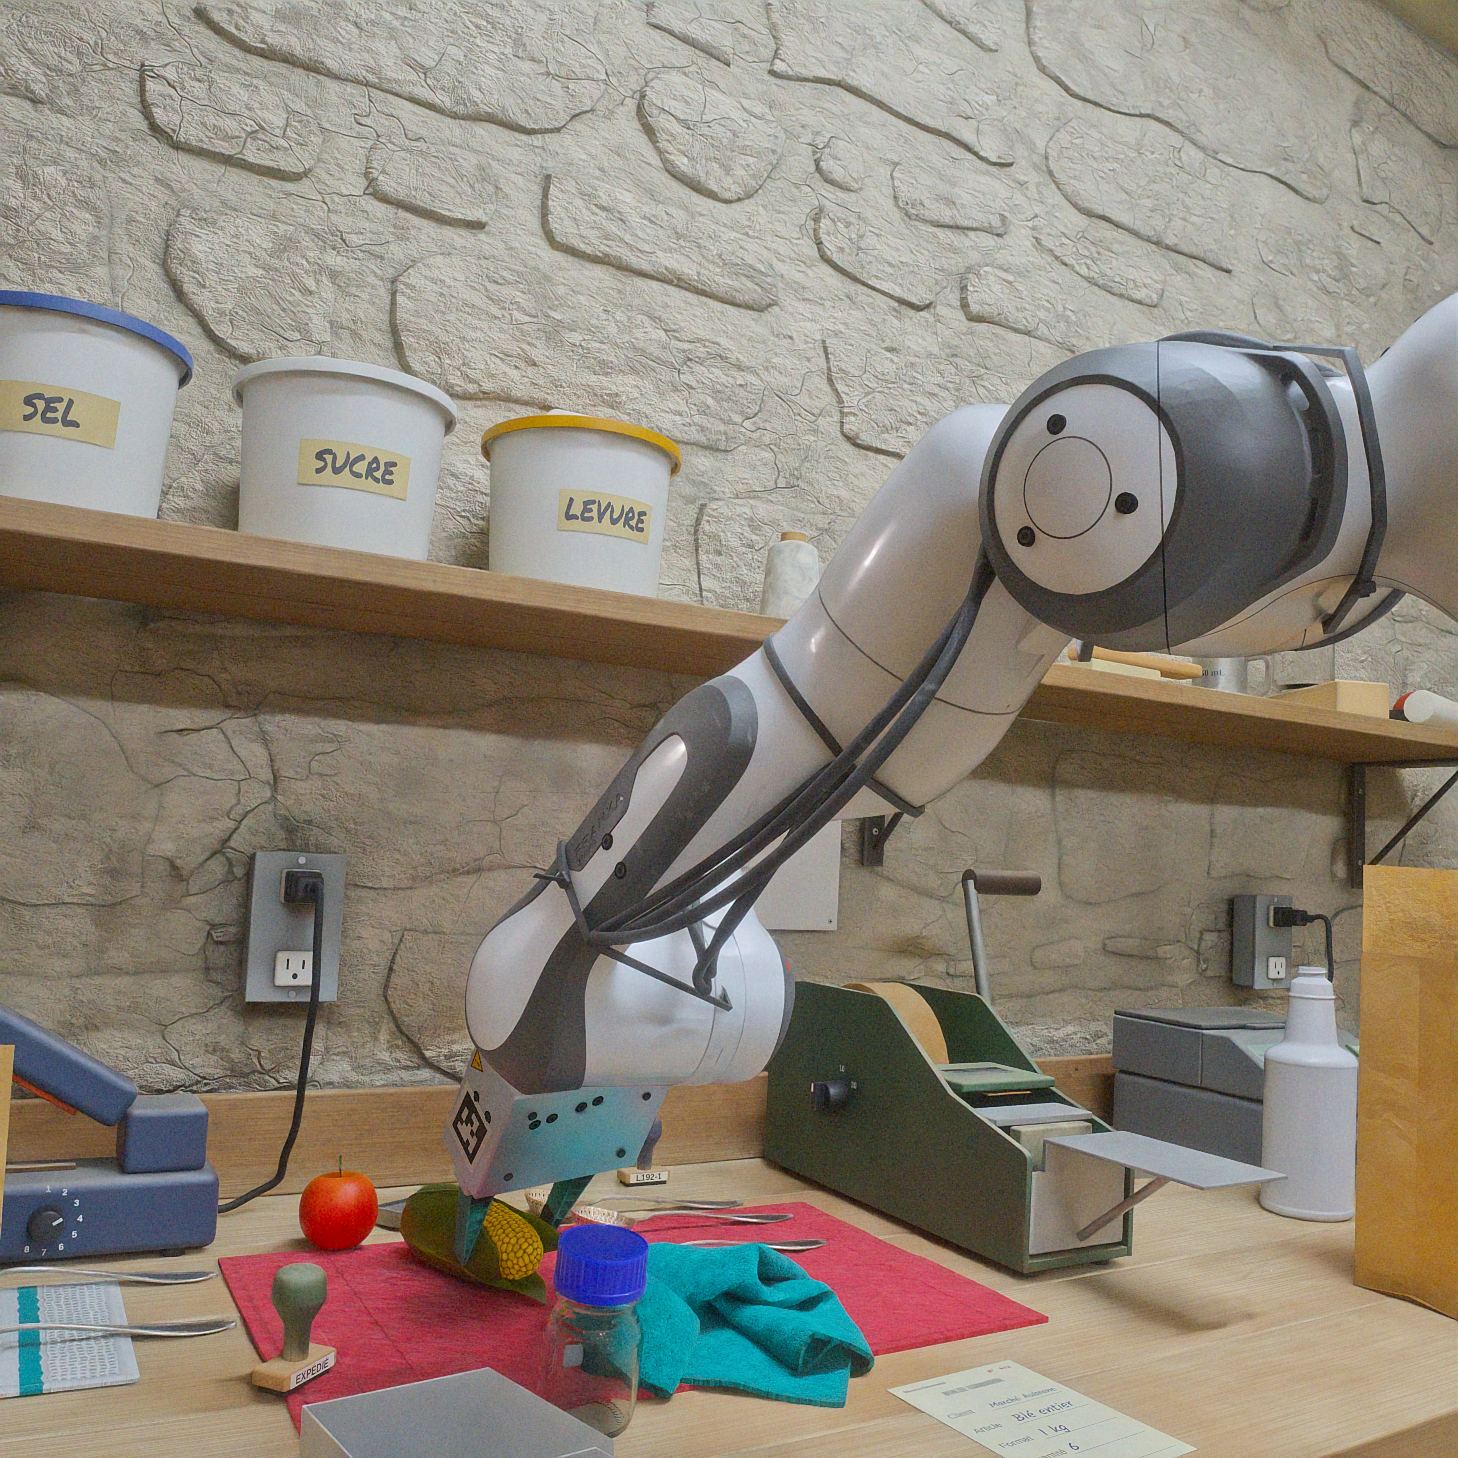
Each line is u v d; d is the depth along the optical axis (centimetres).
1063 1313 91.3
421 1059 121.6
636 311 137.6
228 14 116.7
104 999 107.3
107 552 89.5
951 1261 102.8
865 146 155.3
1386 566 40.1
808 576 127.6
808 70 150.3
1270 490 37.8
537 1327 82.9
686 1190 121.1
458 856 123.7
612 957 60.0
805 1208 115.1
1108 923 168.0
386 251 124.6
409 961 120.7
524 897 65.9
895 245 155.6
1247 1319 91.2
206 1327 79.5
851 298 152.6
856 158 153.6
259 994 109.2
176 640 112.9
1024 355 166.4
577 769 130.7
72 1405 67.6
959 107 161.8
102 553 89.9
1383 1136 99.0
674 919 47.5
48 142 109.5
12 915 105.0
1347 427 39.1
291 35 119.6
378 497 101.1
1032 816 162.0
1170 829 173.2
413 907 121.9
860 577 53.9
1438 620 209.8
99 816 108.0
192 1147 94.5
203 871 112.8
